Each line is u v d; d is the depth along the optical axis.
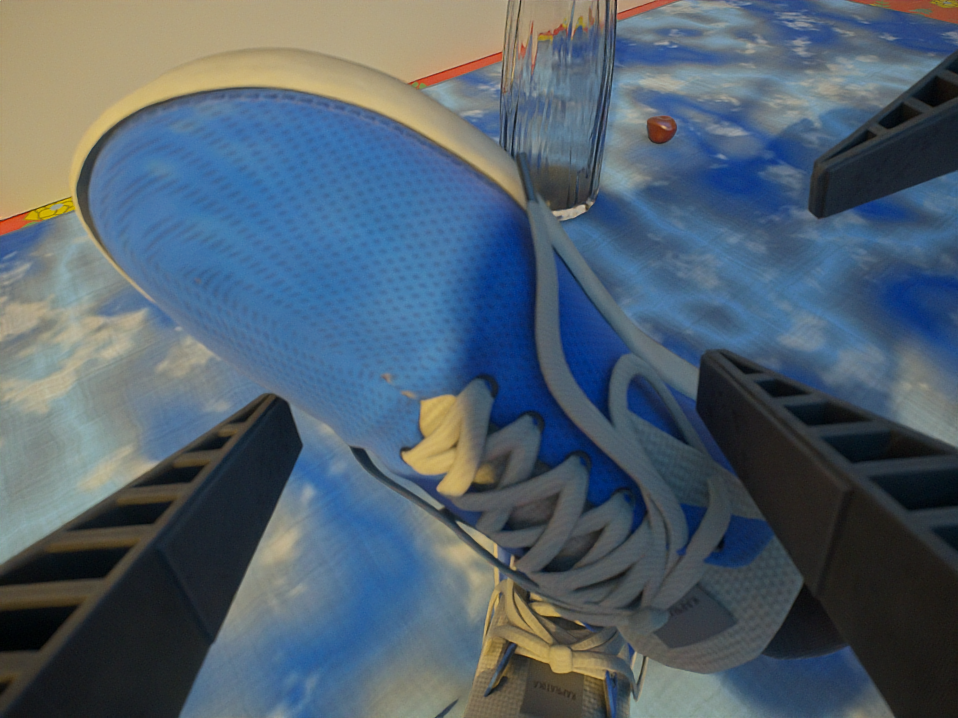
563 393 0.079
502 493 0.086
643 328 0.303
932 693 0.052
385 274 0.073
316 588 0.216
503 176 0.083
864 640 0.062
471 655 0.197
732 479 0.095
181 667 0.068
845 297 0.317
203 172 0.064
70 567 0.068
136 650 0.060
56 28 0.368
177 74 0.067
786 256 0.345
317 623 0.206
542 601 0.157
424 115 0.076
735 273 0.336
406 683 0.191
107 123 0.066
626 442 0.082
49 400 0.288
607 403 0.087
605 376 0.088
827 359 0.286
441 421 0.083
